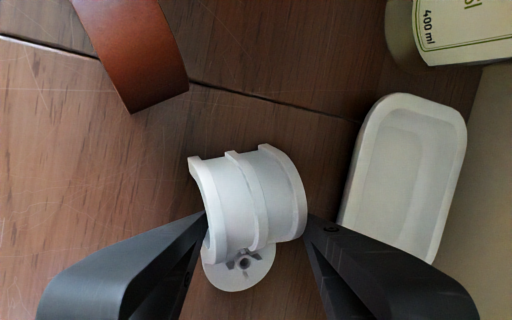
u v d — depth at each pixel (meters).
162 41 0.097
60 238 0.123
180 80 0.106
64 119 0.116
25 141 0.112
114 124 0.123
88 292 0.066
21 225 0.116
